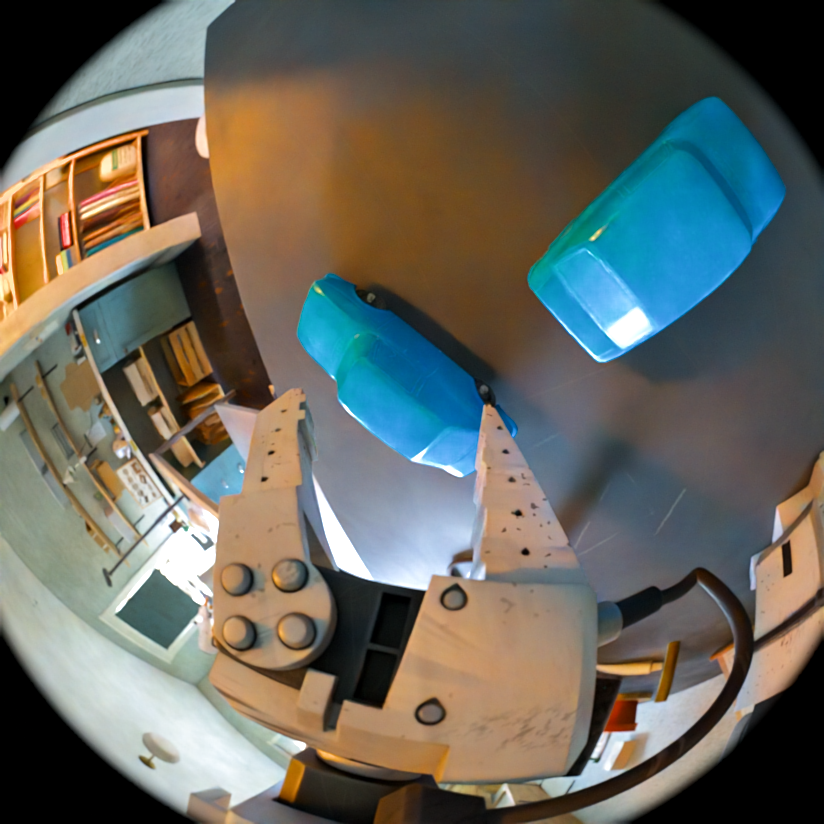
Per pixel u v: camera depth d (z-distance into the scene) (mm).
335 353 126
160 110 178
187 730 962
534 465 143
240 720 1798
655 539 128
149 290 1535
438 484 184
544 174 76
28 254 668
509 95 63
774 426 66
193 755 633
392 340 114
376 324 115
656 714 301
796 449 58
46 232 777
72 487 1379
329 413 195
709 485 97
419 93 73
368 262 125
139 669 1326
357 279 132
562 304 78
